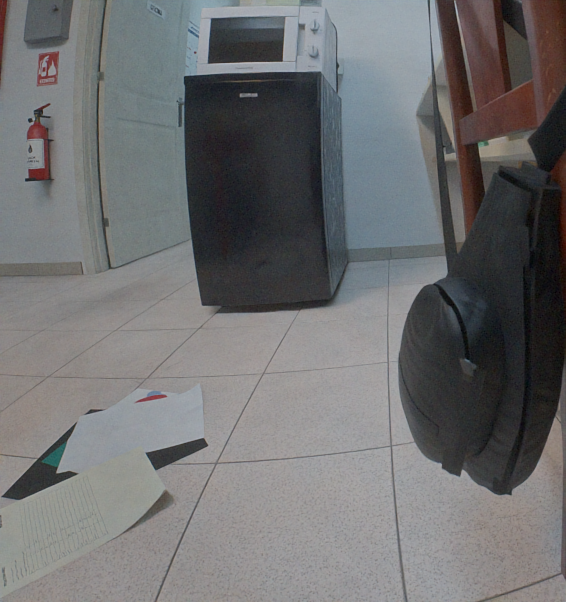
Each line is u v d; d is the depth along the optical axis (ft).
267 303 3.668
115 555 0.781
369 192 6.162
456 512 1.515
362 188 6.106
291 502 1.407
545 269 0.876
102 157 4.353
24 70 3.226
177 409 1.848
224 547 1.053
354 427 2.074
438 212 6.691
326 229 4.045
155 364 2.301
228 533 1.129
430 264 6.150
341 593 1.008
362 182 6.096
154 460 1.379
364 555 1.207
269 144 3.543
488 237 0.908
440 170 1.556
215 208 3.360
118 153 4.751
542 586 1.144
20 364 1.642
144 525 0.988
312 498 1.463
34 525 0.664
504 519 1.491
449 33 1.912
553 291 0.903
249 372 2.499
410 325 0.933
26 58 3.214
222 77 3.241
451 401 0.798
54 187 3.745
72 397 1.582
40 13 3.109
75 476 1.033
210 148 3.279
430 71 6.355
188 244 6.808
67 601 0.485
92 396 1.678
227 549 1.049
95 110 4.172
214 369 2.439
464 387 0.784
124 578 0.712
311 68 3.870
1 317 2.167
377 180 6.197
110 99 4.416
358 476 1.672
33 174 3.320
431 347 0.821
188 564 0.908
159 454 1.434
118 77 4.581
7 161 3.234
